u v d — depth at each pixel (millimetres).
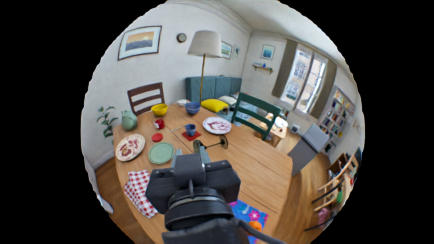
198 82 1480
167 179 90
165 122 609
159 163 351
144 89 727
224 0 502
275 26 1094
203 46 604
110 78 472
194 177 83
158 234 140
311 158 913
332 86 1130
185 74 1399
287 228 571
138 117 598
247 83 2815
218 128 642
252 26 1489
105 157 702
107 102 577
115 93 640
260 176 407
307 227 468
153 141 453
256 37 1866
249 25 1473
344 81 766
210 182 93
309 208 725
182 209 52
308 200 840
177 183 79
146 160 358
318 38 507
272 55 1919
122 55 438
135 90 643
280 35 1405
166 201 72
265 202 305
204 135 575
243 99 842
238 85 2573
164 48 856
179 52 1068
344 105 1012
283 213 754
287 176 415
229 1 530
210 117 756
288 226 591
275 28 1188
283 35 1342
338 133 1434
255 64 2360
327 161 1570
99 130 557
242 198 316
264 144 601
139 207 170
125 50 427
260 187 361
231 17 1114
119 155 302
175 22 647
